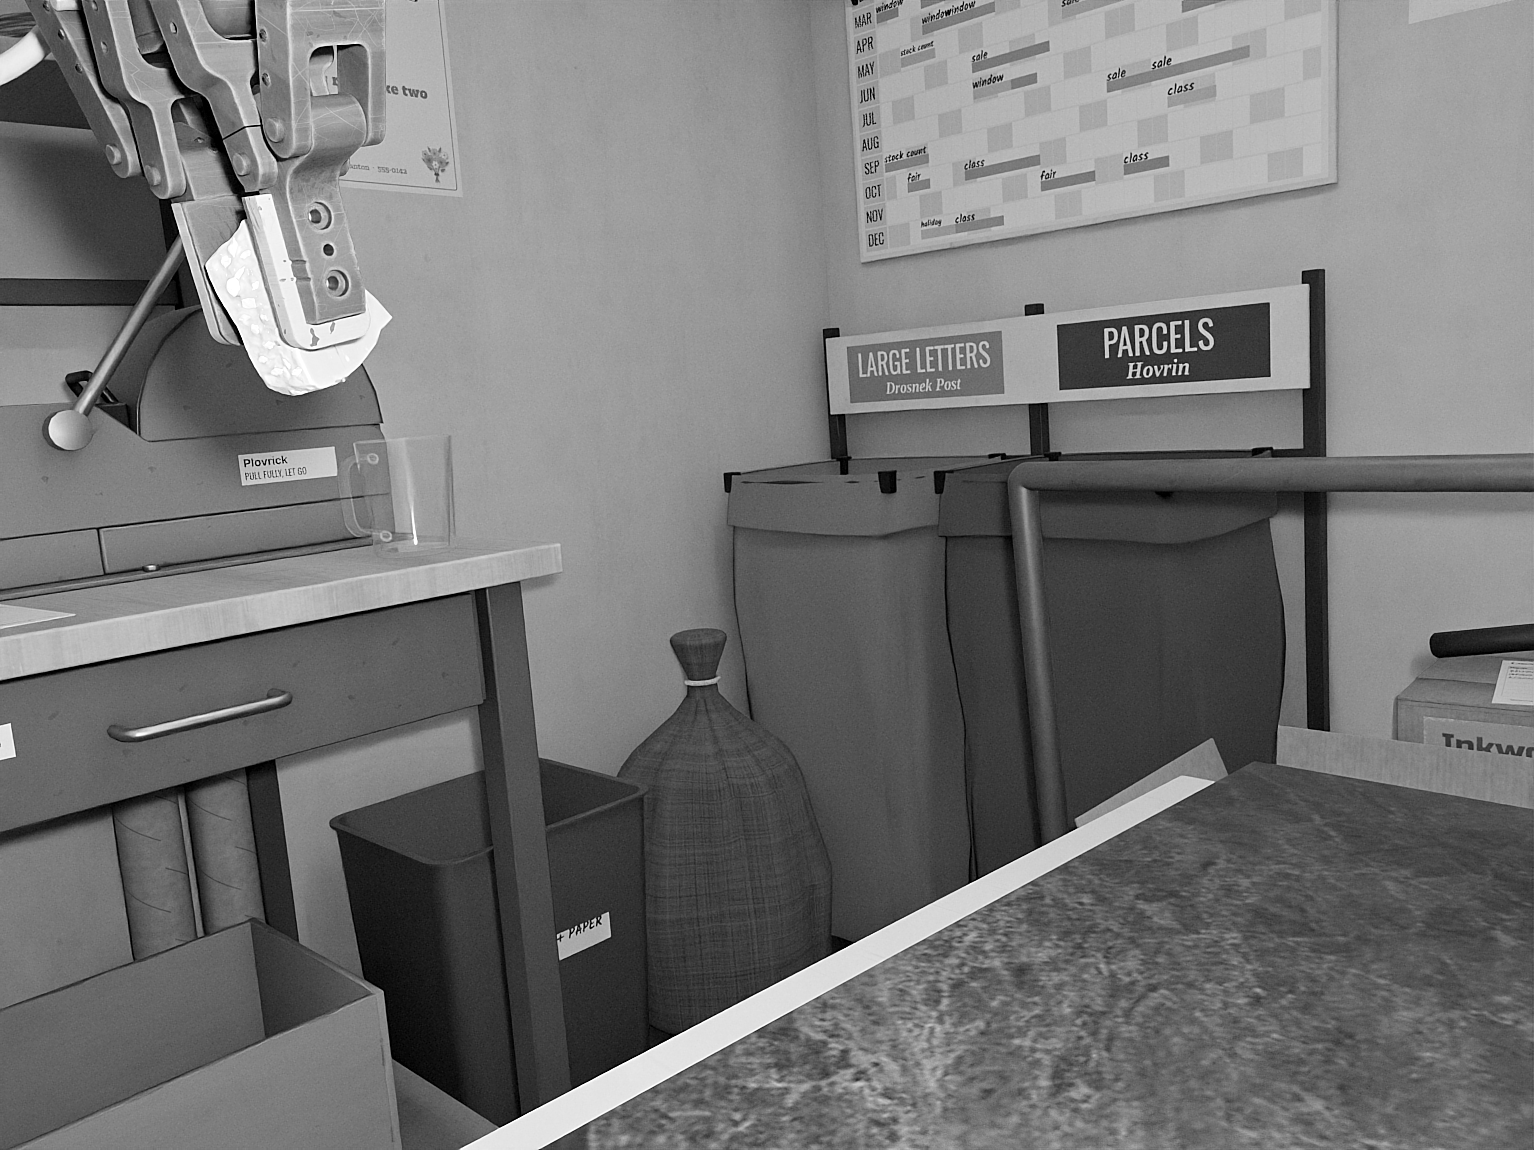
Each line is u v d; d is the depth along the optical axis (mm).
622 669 2212
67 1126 1116
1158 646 1683
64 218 1558
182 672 975
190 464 1211
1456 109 1717
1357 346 1849
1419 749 1395
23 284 1471
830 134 2477
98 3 300
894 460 2394
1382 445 1846
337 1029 1287
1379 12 1764
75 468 1141
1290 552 1964
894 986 627
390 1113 1335
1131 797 1361
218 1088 1205
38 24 333
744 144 2360
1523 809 800
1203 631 1733
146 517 1185
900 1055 563
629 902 1777
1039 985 617
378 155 1842
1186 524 1673
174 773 975
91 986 1412
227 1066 1210
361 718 1082
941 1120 513
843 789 2173
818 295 2524
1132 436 2121
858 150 2419
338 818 1765
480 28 1953
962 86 2236
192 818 1579
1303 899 692
